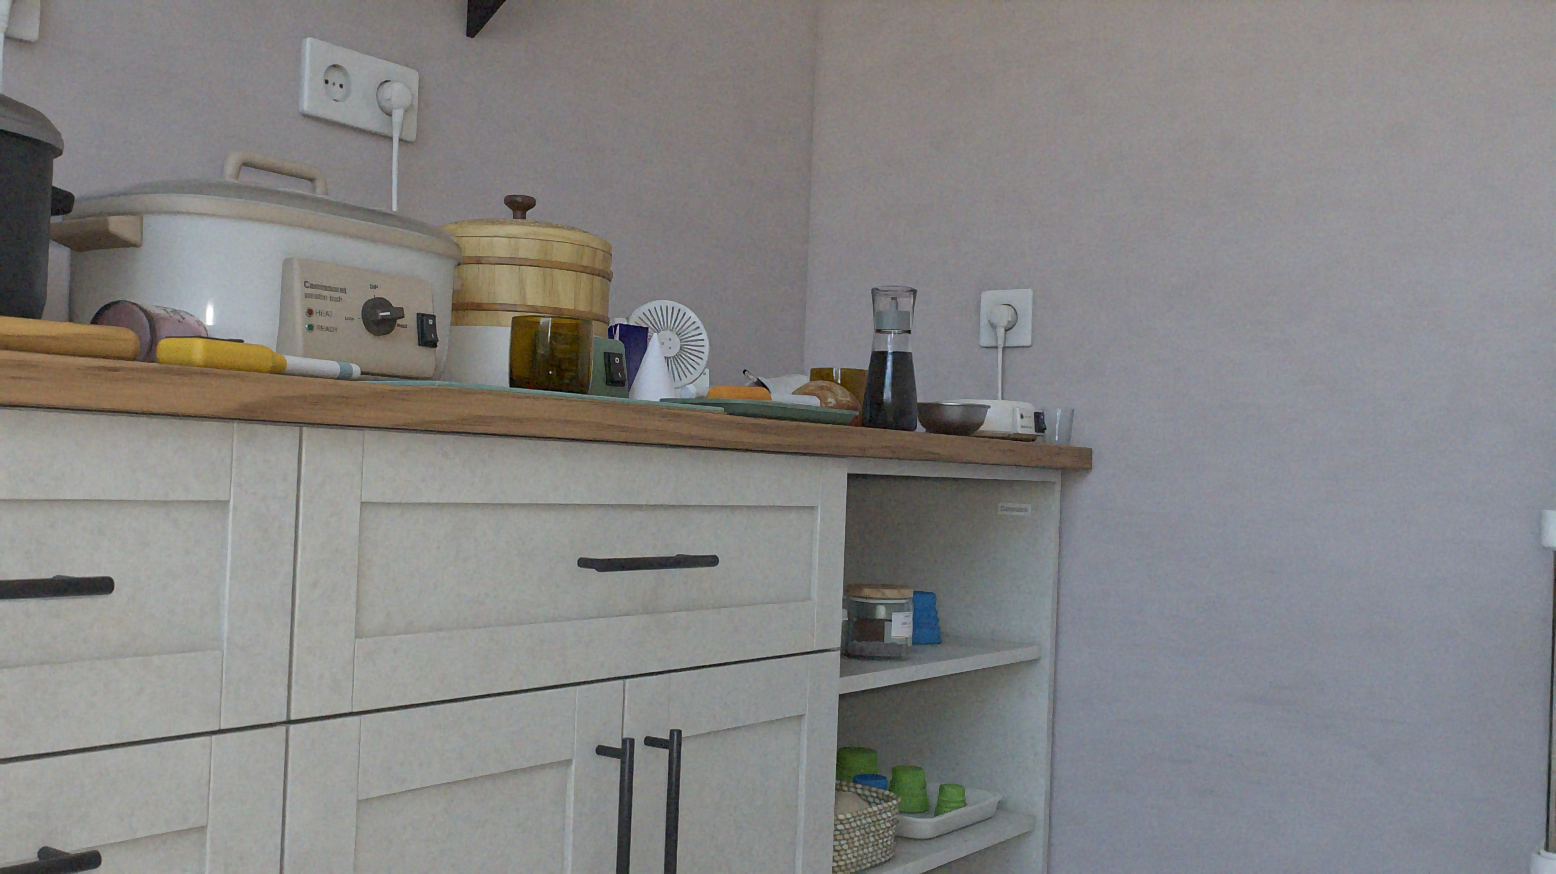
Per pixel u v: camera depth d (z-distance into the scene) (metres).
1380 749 1.841
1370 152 1.874
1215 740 1.957
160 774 0.943
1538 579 1.750
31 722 0.874
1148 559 2.017
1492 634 1.775
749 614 1.452
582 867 1.264
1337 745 1.870
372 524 1.083
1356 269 1.878
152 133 1.434
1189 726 1.977
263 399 0.974
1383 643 1.844
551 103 1.875
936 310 2.215
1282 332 1.927
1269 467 1.930
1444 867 1.796
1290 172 1.929
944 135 2.218
